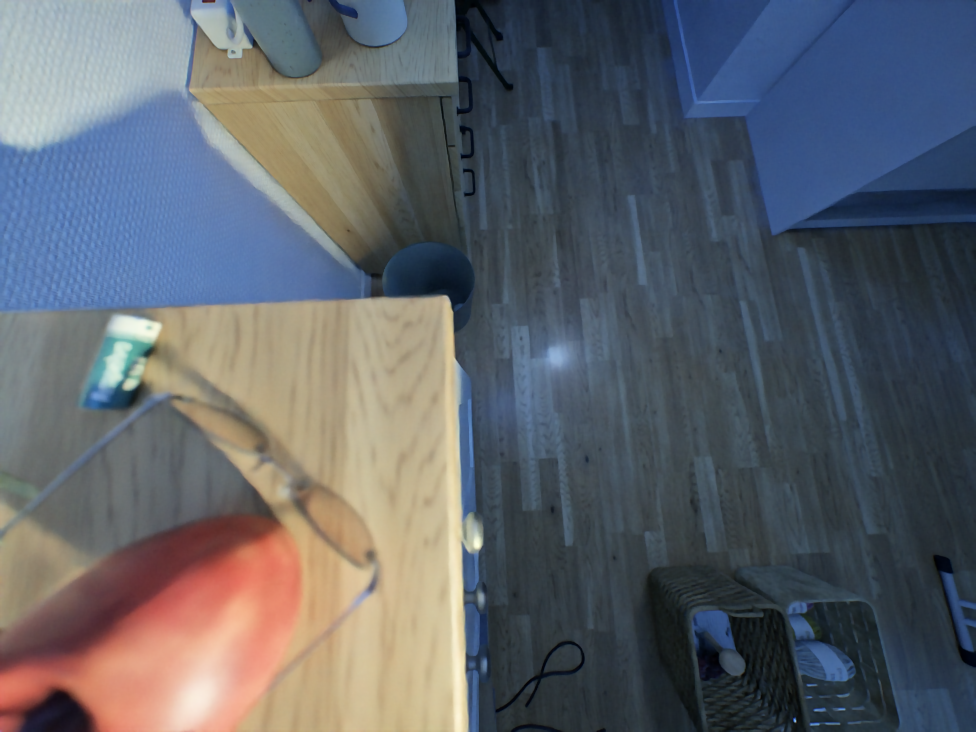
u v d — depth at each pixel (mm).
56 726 62
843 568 879
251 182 509
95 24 304
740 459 932
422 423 125
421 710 108
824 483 919
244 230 488
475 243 1058
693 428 948
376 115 435
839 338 994
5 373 129
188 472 122
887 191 913
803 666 726
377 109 426
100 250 299
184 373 129
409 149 498
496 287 1030
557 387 972
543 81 1172
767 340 994
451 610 113
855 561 882
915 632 851
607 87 1165
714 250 1049
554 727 818
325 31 402
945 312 1007
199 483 121
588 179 1098
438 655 111
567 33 1210
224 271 446
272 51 358
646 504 911
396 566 116
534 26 1217
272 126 447
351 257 870
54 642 61
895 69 734
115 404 118
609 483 922
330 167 530
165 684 64
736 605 691
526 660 844
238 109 419
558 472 928
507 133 1133
